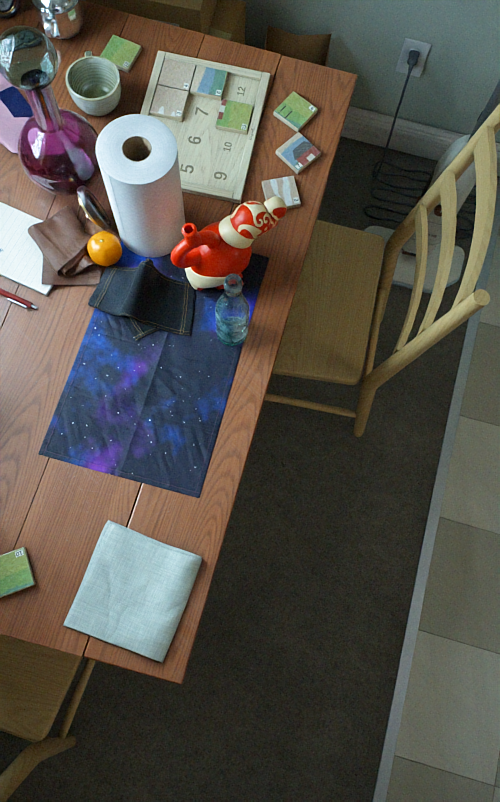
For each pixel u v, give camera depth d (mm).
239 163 1339
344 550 1880
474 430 1991
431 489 1937
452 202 1339
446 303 2101
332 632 1819
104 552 1123
